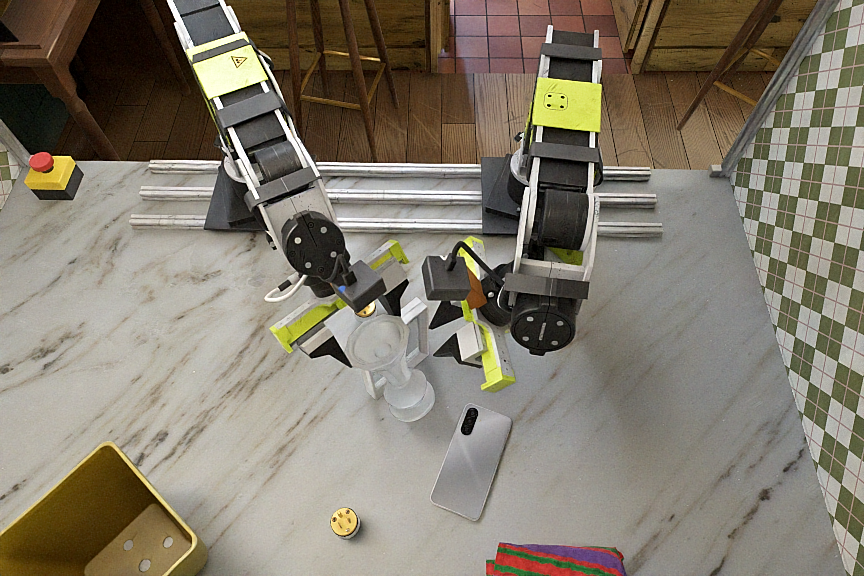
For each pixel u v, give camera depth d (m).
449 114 2.527
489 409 0.955
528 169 0.618
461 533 0.862
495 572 0.816
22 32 1.627
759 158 1.081
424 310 0.868
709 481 0.896
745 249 1.108
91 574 0.836
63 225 1.147
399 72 2.662
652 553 0.846
